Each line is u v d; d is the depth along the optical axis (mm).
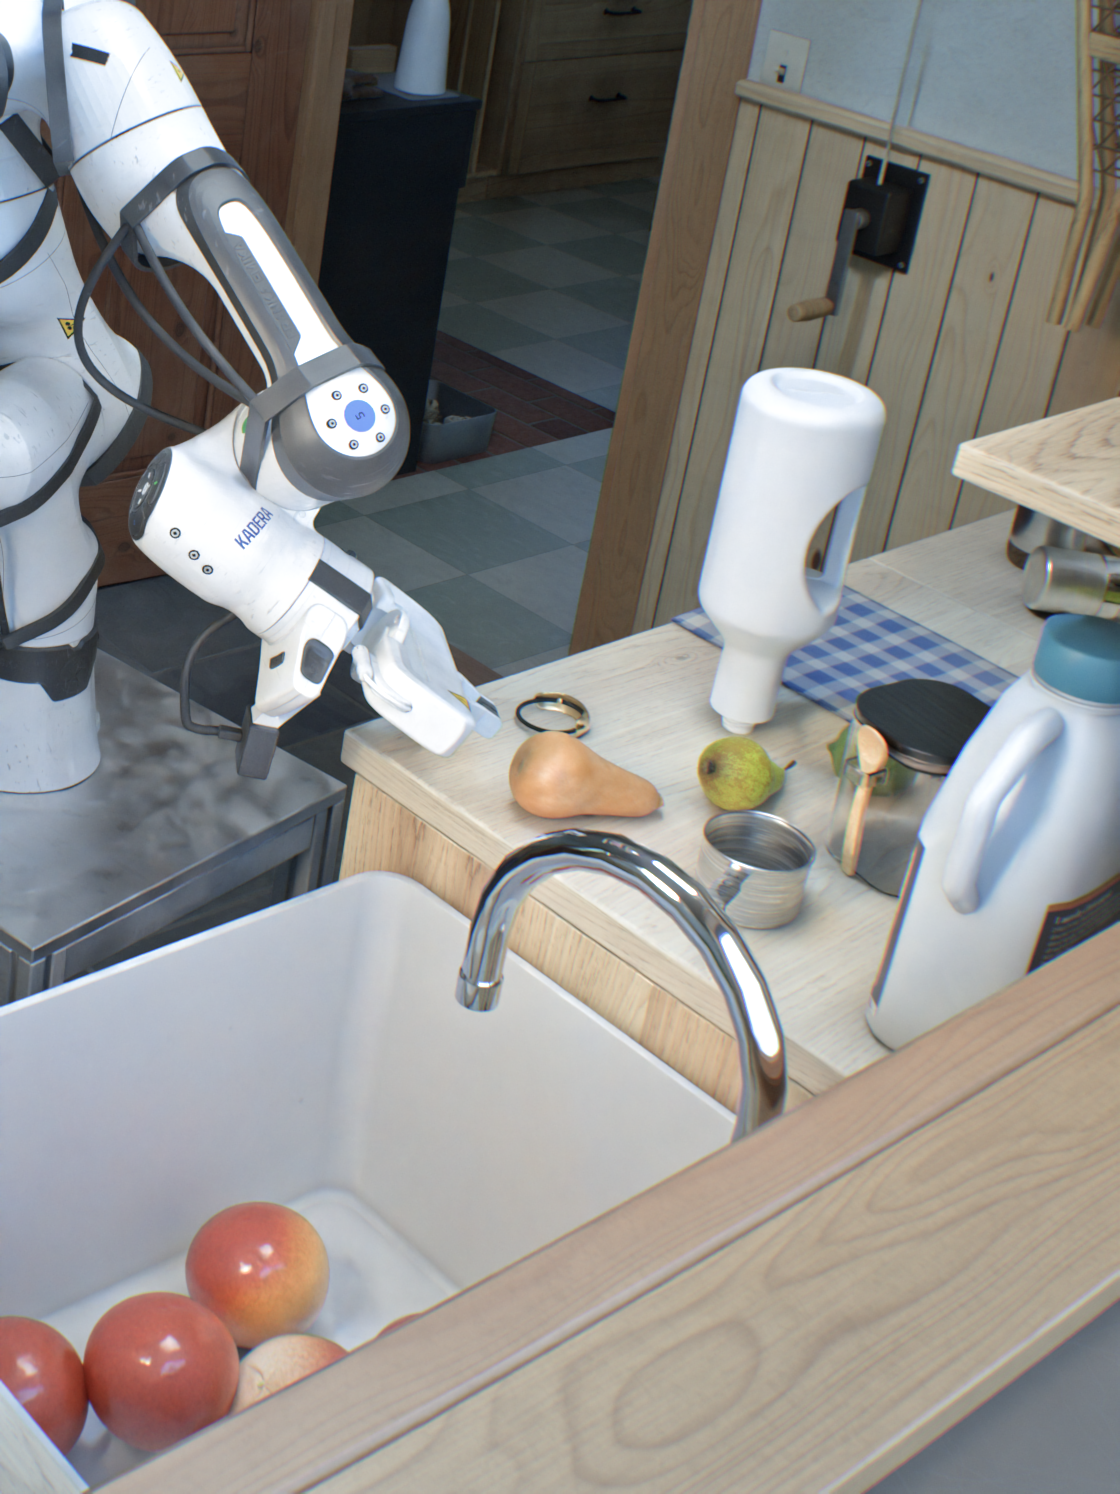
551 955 1547
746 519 1632
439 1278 1670
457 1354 817
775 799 1646
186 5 3542
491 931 1154
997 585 2047
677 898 1035
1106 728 1260
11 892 1719
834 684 1818
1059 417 1313
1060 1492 796
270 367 1463
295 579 1507
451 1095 1636
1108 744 1259
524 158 6592
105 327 1773
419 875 1654
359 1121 1726
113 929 1727
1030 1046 1023
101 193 1538
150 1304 1460
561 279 5972
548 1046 1543
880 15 2768
